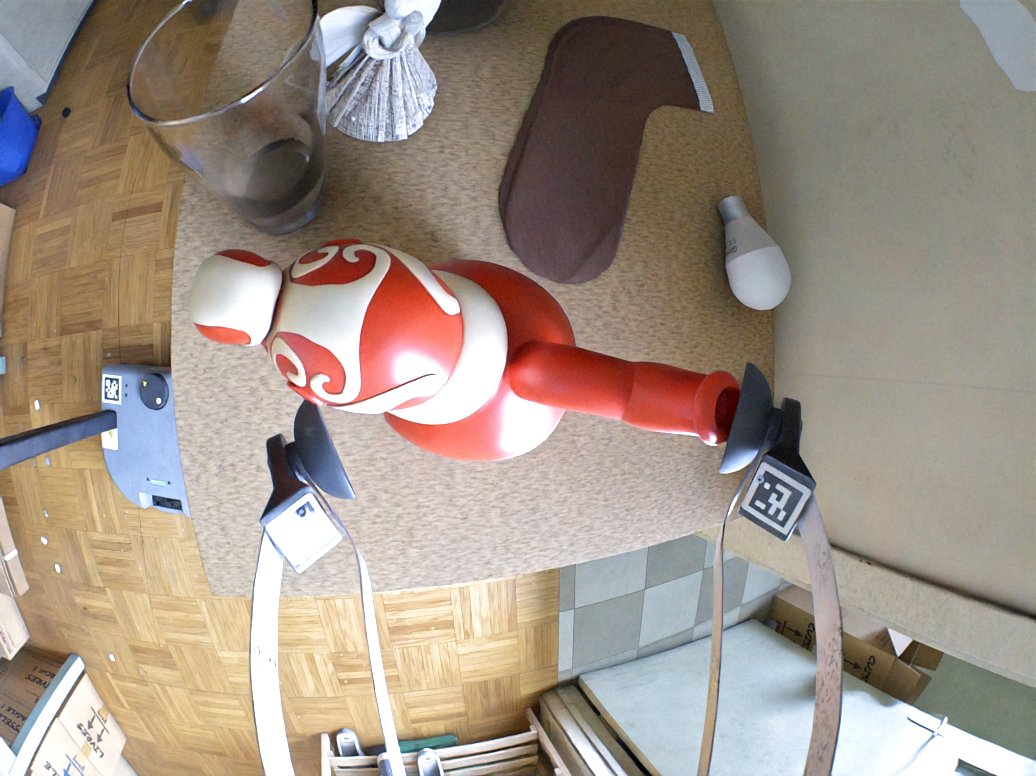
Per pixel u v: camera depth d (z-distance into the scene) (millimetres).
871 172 274
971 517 199
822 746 52
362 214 270
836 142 303
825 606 81
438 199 286
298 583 269
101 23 510
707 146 360
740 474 394
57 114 537
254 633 81
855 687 898
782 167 378
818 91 301
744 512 122
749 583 1473
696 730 907
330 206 262
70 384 698
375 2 250
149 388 665
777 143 376
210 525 246
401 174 276
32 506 627
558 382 158
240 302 109
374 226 273
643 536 359
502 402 180
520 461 318
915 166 226
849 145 289
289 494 113
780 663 1158
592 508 340
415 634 1058
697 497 376
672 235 349
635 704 1062
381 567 289
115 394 644
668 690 1117
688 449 368
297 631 949
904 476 273
